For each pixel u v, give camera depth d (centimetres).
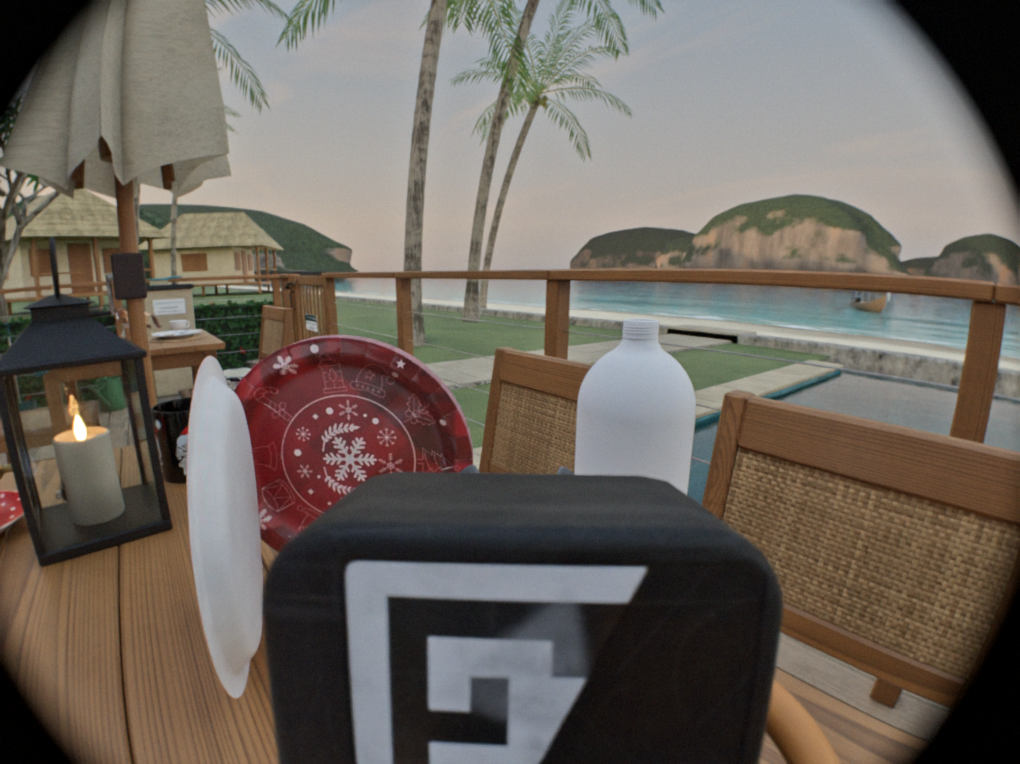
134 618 37.7
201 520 23.7
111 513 51.2
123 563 45.5
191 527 22.7
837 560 55.0
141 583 42.6
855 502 53.9
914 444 48.7
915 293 92.9
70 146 104.9
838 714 28.5
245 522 31.6
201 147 117.0
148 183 149.2
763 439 62.2
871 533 52.3
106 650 33.7
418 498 5.5
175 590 42.0
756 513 63.3
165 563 46.1
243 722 28.9
